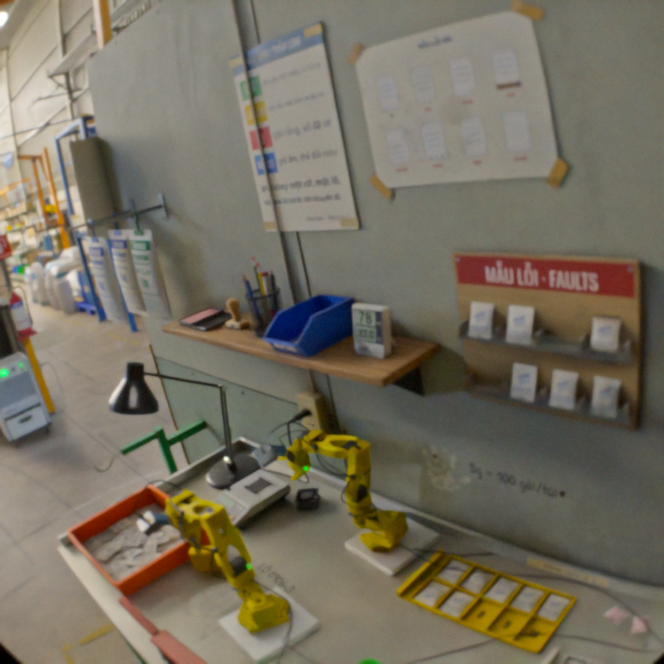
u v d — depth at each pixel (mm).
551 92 737
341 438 1227
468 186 901
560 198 792
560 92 727
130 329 6512
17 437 3900
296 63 1063
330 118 1055
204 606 1121
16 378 3871
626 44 621
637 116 657
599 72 671
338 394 1354
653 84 619
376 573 1151
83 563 1303
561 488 970
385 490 1358
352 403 1327
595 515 930
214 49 1230
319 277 1251
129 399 1351
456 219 942
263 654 948
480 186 885
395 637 964
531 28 713
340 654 945
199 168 1443
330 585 1139
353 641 973
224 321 1445
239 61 1178
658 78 609
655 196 682
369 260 1124
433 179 944
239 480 1576
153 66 1442
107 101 1713
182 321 1490
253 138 1239
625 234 737
